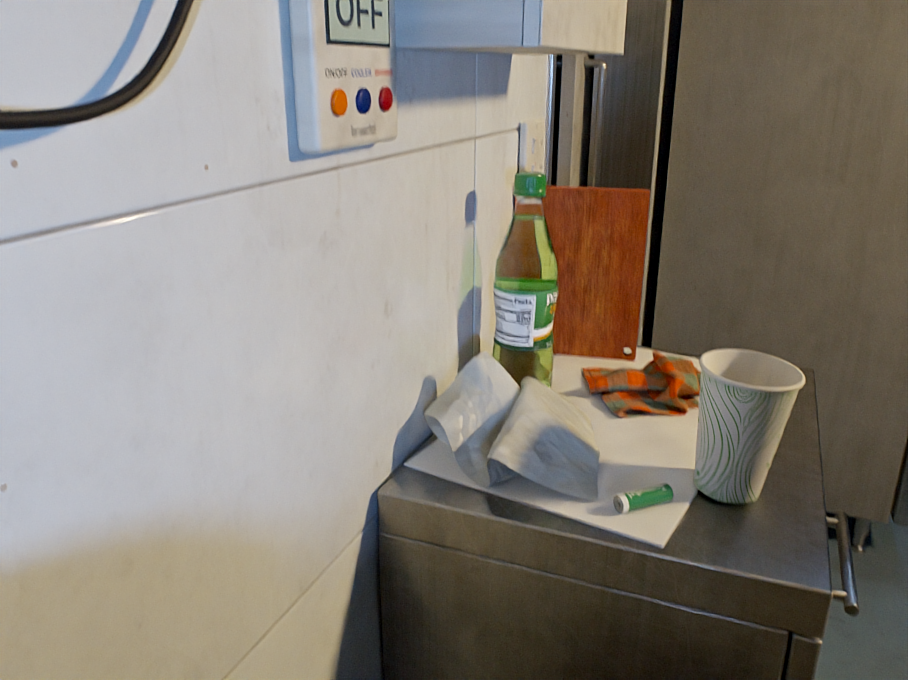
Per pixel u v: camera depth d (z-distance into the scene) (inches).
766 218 73.55
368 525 25.61
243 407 18.27
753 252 74.98
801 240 72.96
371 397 24.52
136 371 14.90
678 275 78.49
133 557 15.48
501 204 33.87
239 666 19.56
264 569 20.03
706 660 22.46
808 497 24.93
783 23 67.96
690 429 29.42
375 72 20.47
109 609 15.04
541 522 23.56
